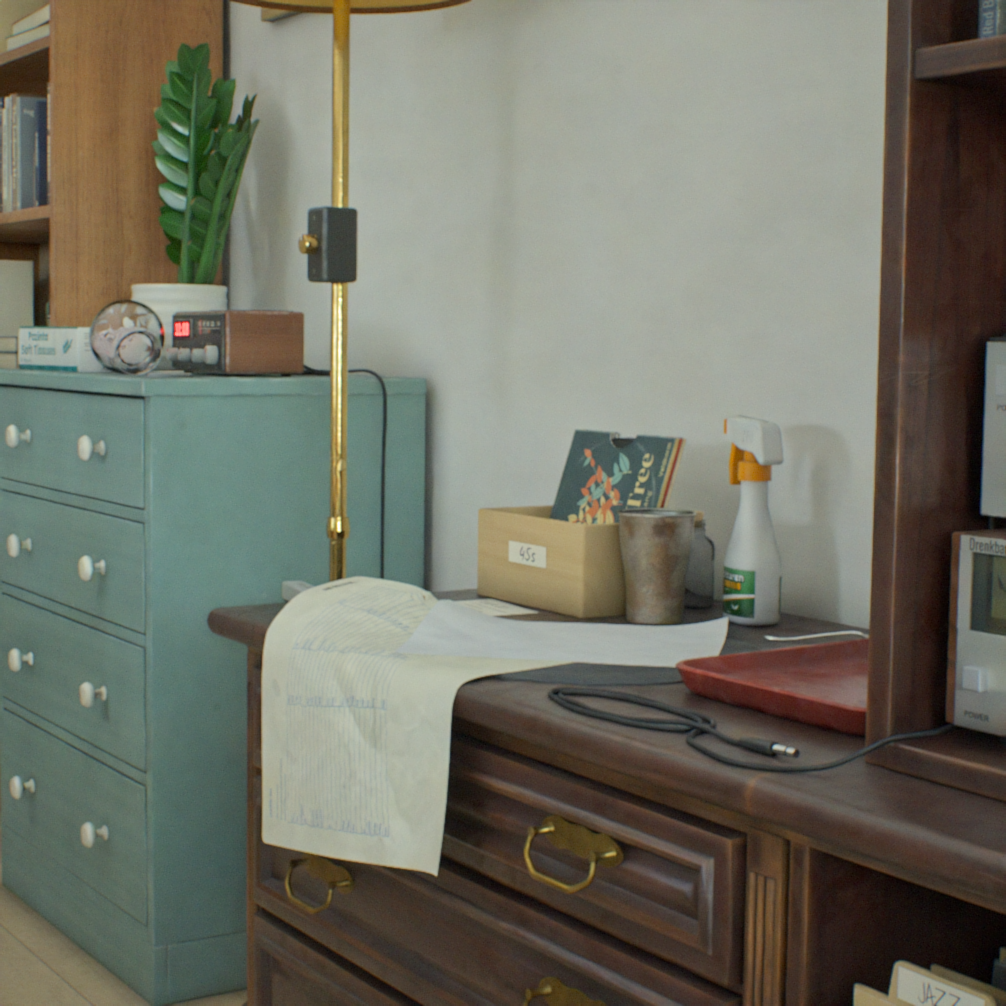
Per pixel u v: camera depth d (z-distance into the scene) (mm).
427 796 1518
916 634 1219
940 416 1215
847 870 1214
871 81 1799
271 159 2914
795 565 1918
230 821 2399
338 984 1727
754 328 1959
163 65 2962
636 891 1339
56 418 2578
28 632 2715
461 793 1532
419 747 1526
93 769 2506
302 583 1865
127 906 2419
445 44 2462
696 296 2038
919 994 1147
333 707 1637
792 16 1890
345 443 2233
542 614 1878
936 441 1215
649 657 1611
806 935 1199
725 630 1741
